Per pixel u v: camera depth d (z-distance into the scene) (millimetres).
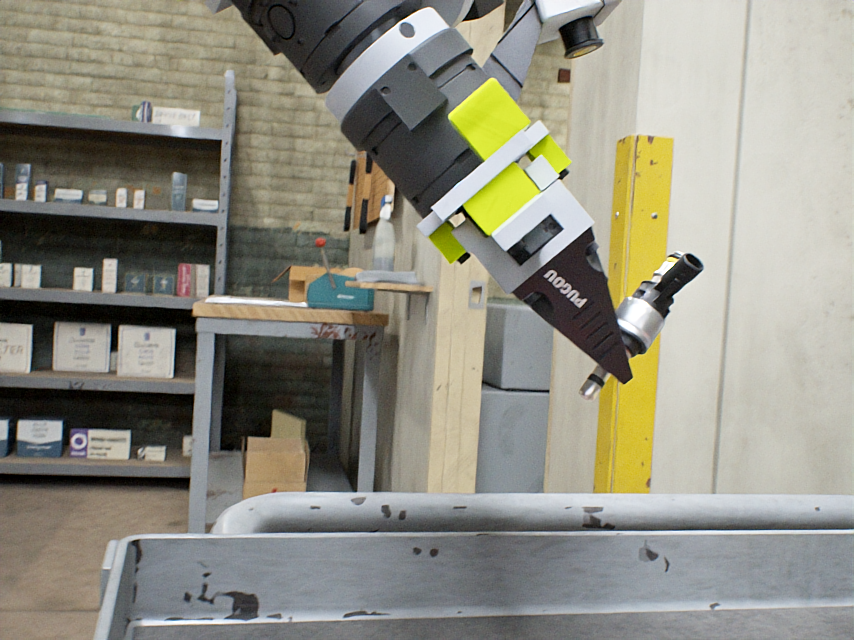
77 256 4630
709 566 483
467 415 2455
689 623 456
